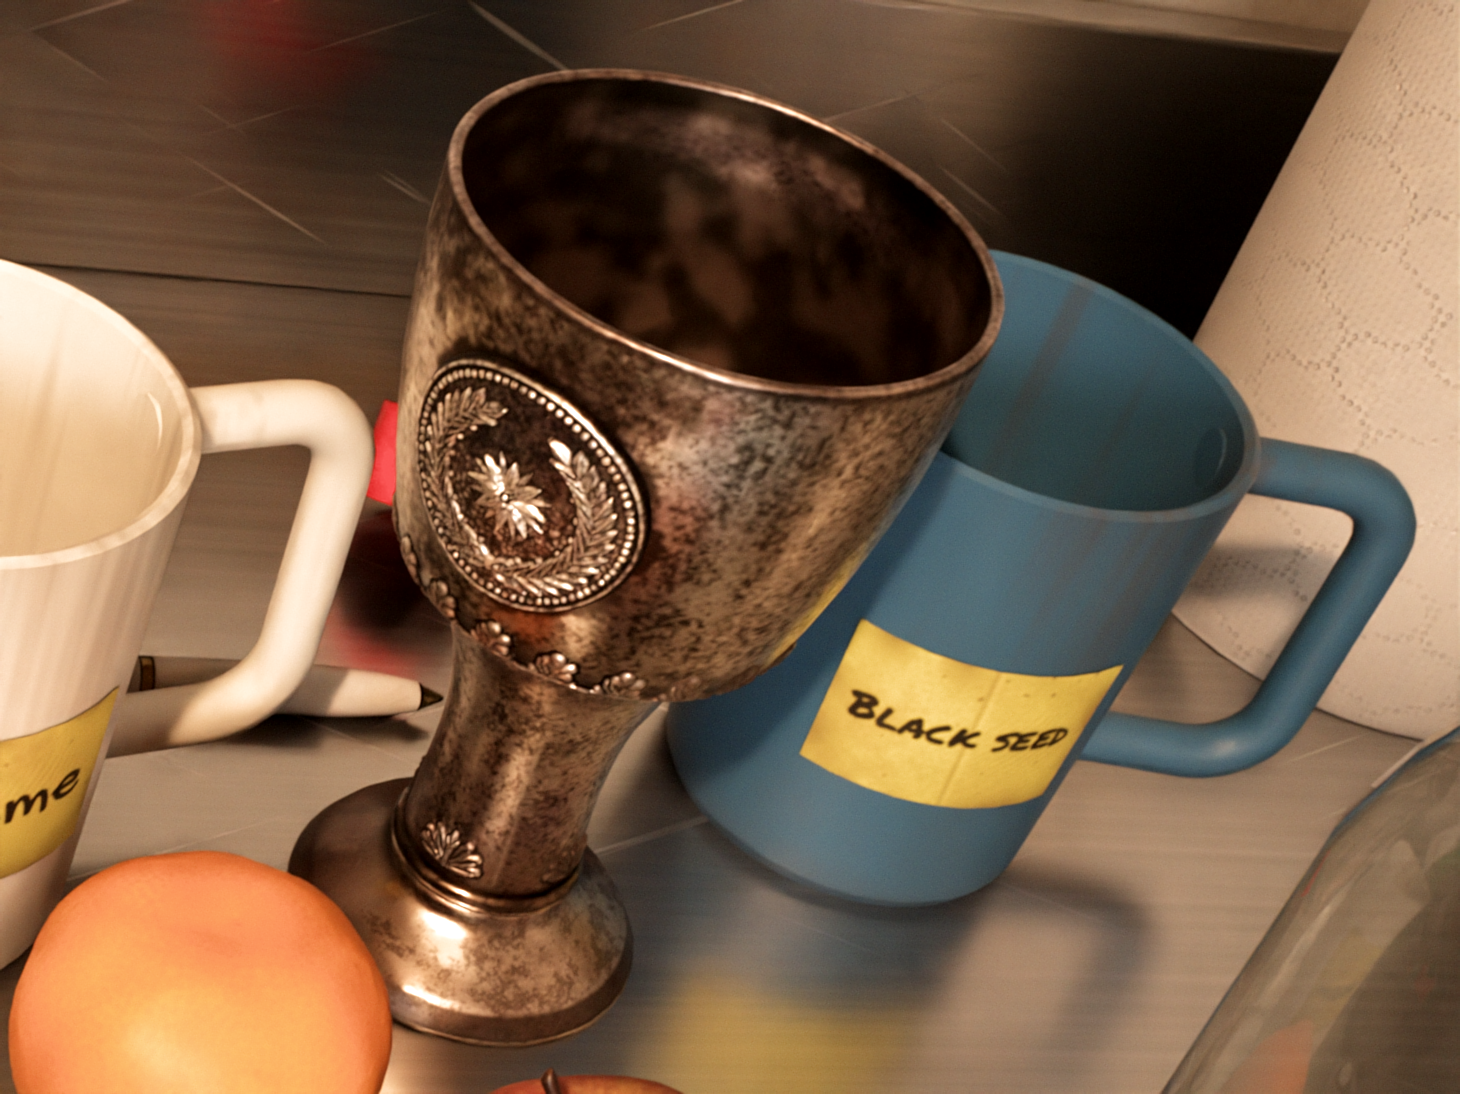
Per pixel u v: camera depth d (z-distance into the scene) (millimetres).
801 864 542
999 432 557
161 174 639
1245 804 594
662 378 394
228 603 575
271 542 592
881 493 416
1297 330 598
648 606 423
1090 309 537
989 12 643
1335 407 593
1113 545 482
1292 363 600
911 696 508
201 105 628
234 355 641
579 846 498
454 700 483
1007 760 518
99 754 465
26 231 644
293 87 628
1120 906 561
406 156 645
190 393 451
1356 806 601
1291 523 609
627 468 404
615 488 407
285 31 619
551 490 412
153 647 560
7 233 643
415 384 433
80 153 632
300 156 641
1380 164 574
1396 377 581
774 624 433
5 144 627
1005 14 644
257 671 510
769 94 649
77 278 651
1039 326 543
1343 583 534
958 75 653
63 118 625
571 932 508
